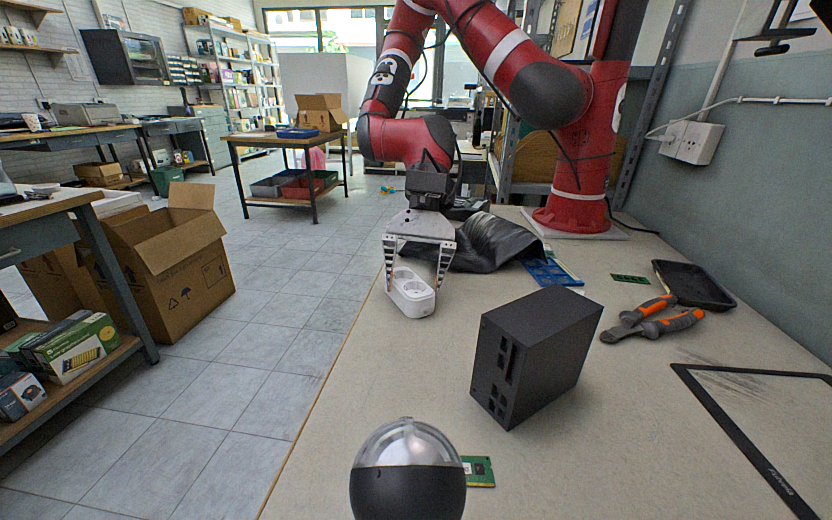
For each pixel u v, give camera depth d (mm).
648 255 789
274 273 2238
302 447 354
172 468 1082
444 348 494
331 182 3510
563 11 2071
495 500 311
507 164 1107
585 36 1649
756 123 639
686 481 328
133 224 1644
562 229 884
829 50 520
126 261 1393
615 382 440
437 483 179
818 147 523
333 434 368
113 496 1006
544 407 403
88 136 3044
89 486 1030
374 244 2682
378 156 677
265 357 1536
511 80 698
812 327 508
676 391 428
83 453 1123
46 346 1114
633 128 1104
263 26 6192
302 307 1892
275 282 2134
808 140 539
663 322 519
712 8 787
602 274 703
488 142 2539
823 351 490
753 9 385
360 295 2011
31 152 3137
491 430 375
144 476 1059
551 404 407
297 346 1604
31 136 2616
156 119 3927
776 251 576
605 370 458
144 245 1396
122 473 1066
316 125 3162
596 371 457
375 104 703
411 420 213
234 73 5211
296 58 4206
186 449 1140
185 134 4636
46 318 1773
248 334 1678
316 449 352
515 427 379
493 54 698
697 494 317
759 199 618
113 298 1516
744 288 632
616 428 379
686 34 874
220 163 5034
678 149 820
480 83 3265
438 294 625
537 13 912
